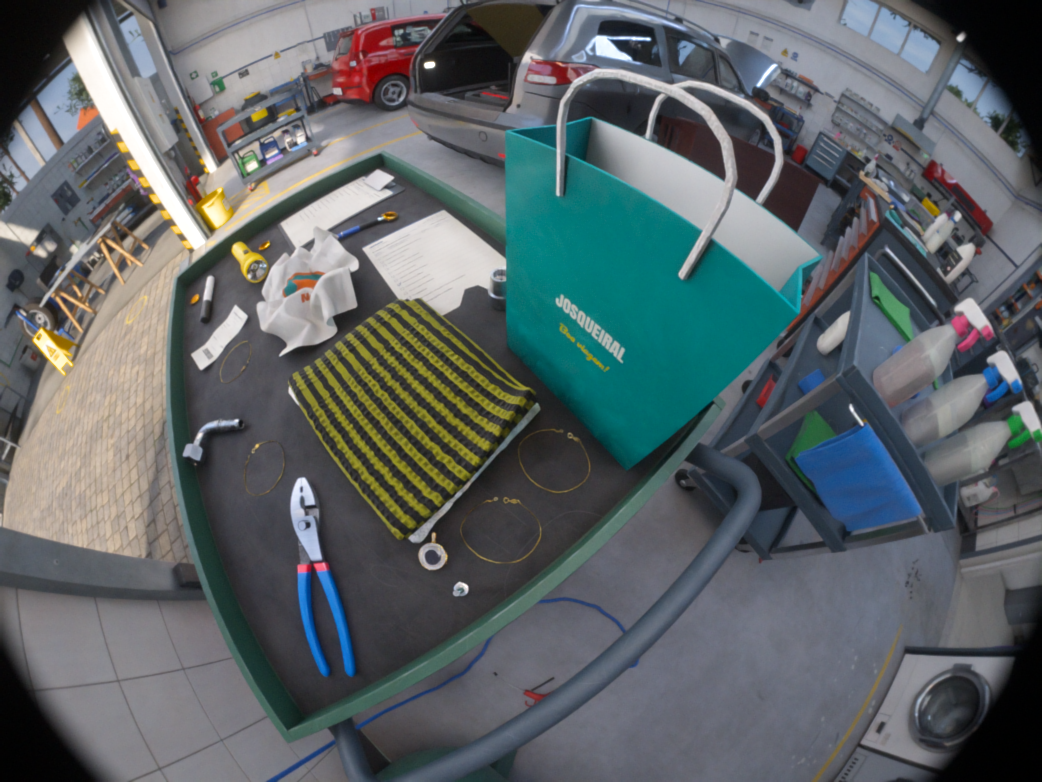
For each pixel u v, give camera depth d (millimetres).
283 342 361
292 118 2096
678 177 162
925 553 777
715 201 153
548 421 318
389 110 3316
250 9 1682
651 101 1306
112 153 1681
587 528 271
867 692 498
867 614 726
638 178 186
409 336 329
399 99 3255
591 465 298
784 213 1183
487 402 295
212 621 519
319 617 220
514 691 781
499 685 792
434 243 440
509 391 296
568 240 179
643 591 945
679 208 177
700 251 112
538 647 862
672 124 1369
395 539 262
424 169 2221
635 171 184
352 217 487
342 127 3178
